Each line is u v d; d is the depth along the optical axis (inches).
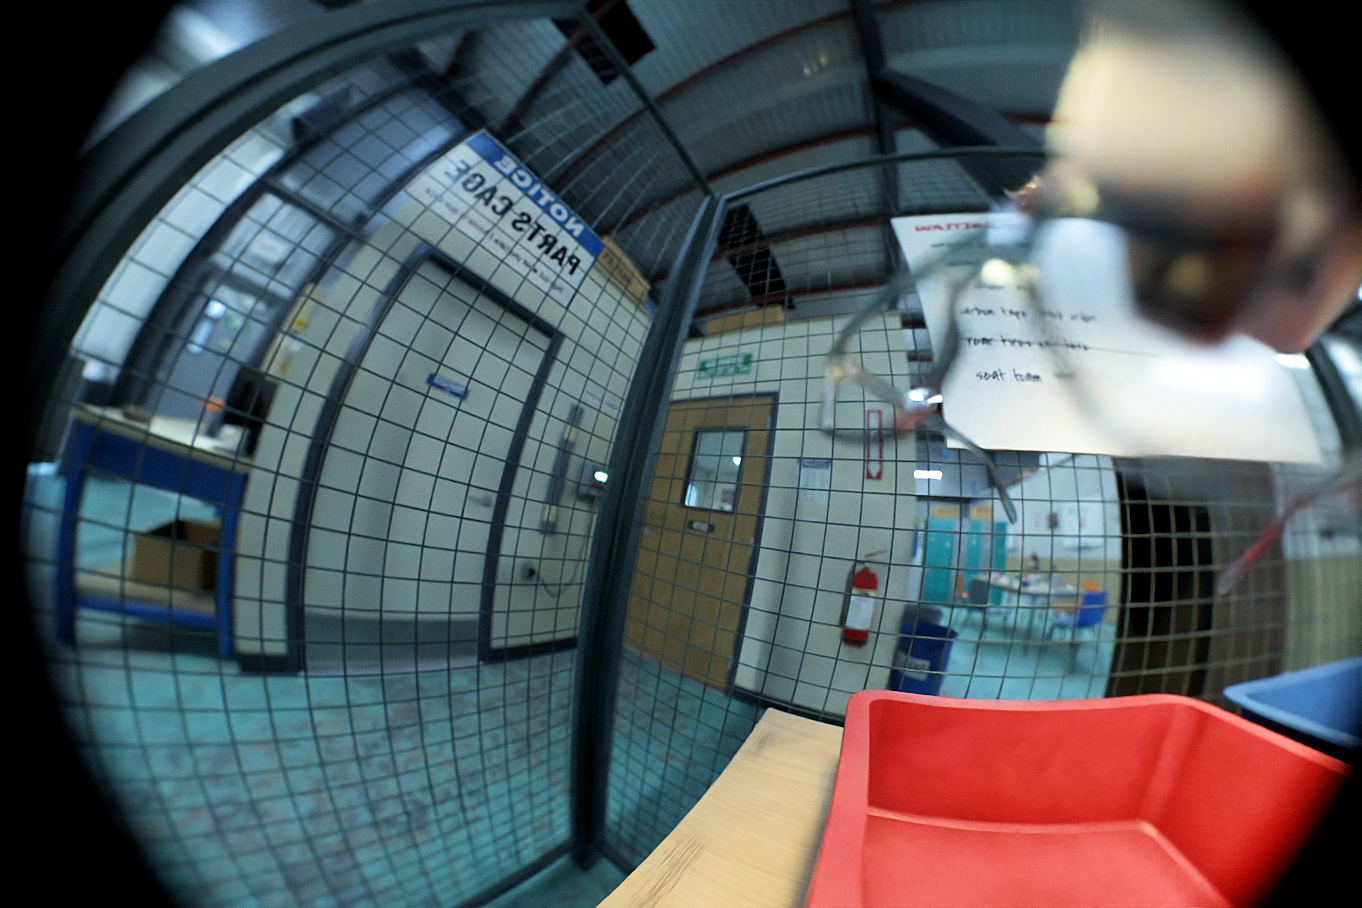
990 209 83.65
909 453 54.65
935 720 5.11
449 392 40.70
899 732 5.46
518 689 38.47
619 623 19.80
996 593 138.46
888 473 55.97
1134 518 9.11
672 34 41.54
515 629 49.89
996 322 11.99
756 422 76.10
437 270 33.28
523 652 50.38
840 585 54.05
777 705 50.29
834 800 2.71
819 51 42.20
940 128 28.69
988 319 12.32
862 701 6.22
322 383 18.69
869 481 57.65
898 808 4.01
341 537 22.46
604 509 21.21
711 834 3.94
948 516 177.38
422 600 34.13
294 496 15.32
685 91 68.12
